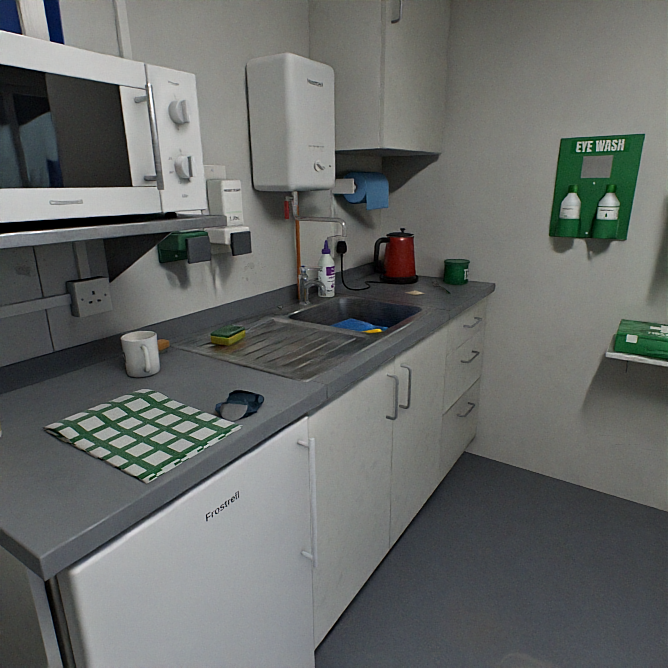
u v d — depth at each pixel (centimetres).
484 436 243.4
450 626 153.7
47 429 92.5
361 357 129.1
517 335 221.2
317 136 160.4
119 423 93.6
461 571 174.9
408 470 171.2
